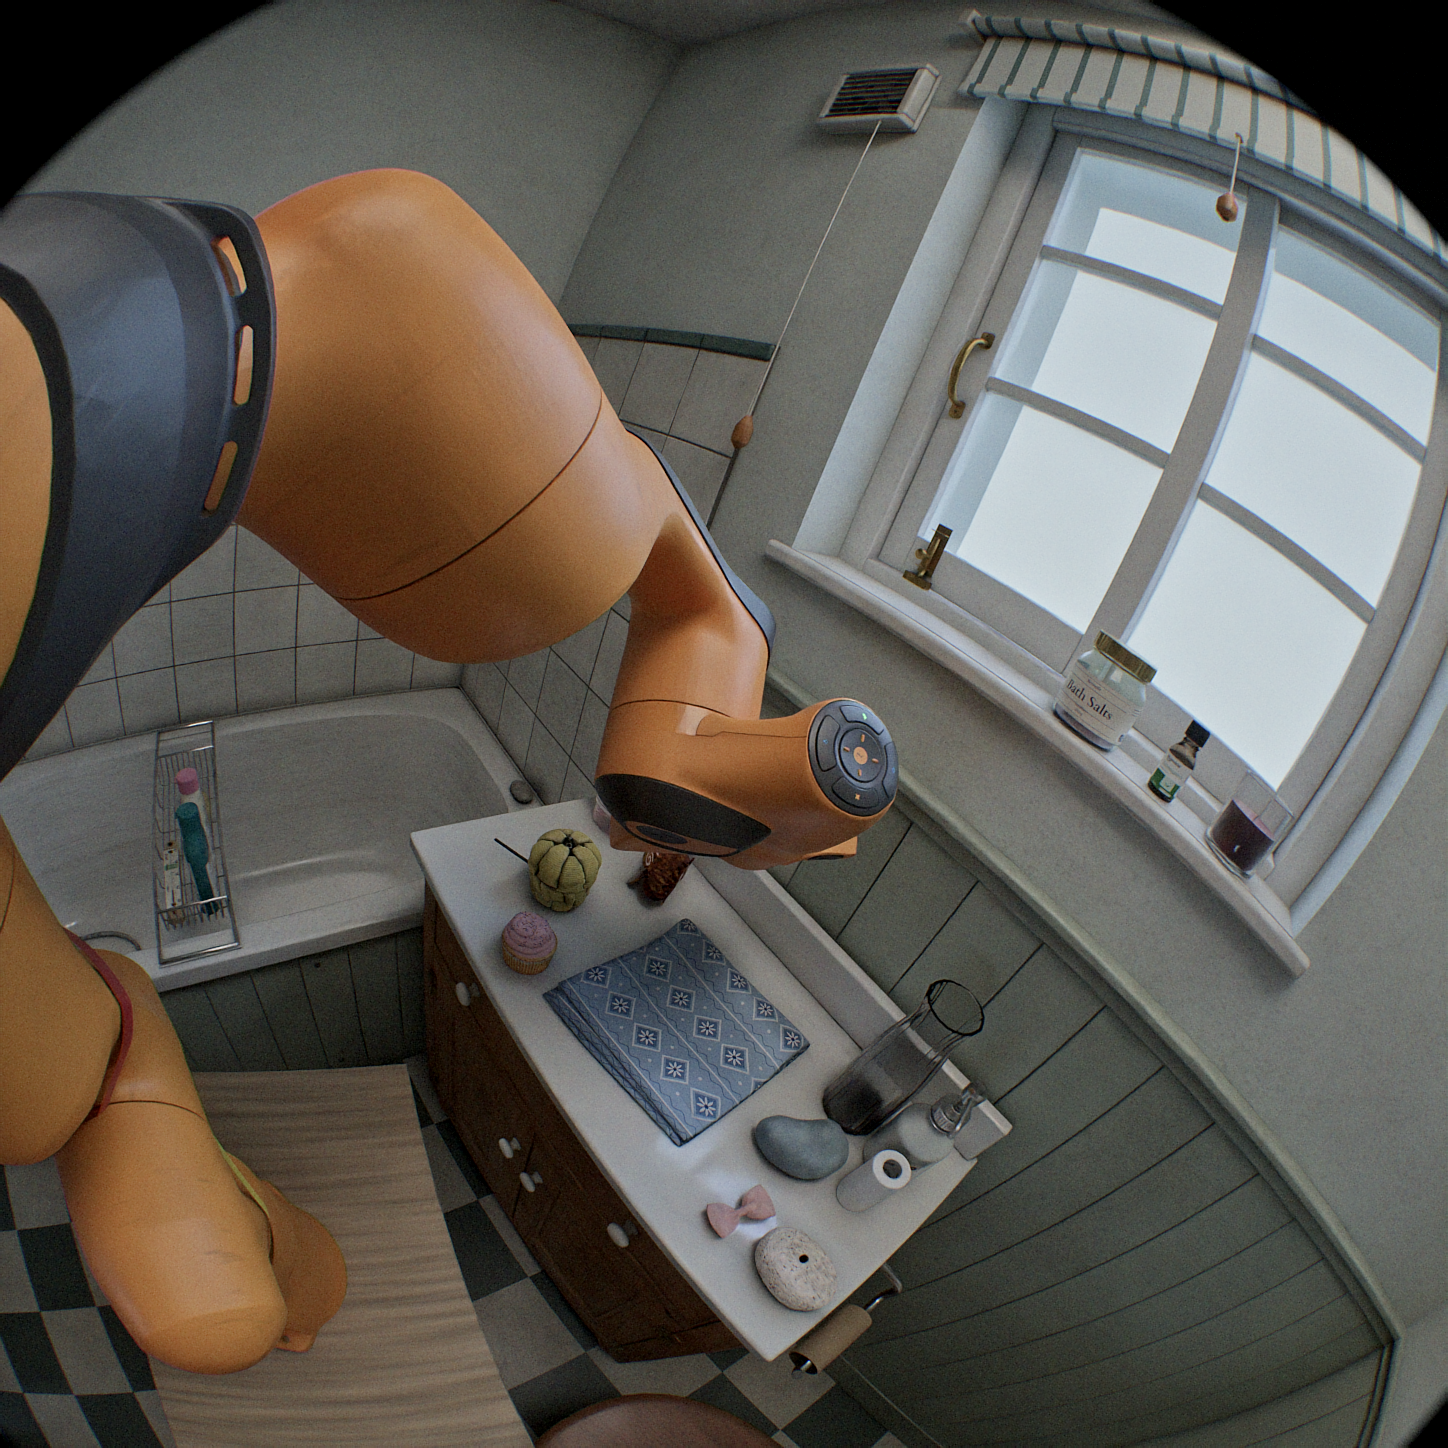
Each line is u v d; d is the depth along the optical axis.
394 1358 0.357
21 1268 0.344
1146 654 0.568
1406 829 0.269
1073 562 0.578
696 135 0.593
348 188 0.059
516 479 0.135
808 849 0.407
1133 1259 0.481
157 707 0.979
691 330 0.743
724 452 0.747
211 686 1.057
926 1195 0.582
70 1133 0.108
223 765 1.127
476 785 1.353
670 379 0.786
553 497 0.147
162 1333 0.106
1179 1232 0.439
